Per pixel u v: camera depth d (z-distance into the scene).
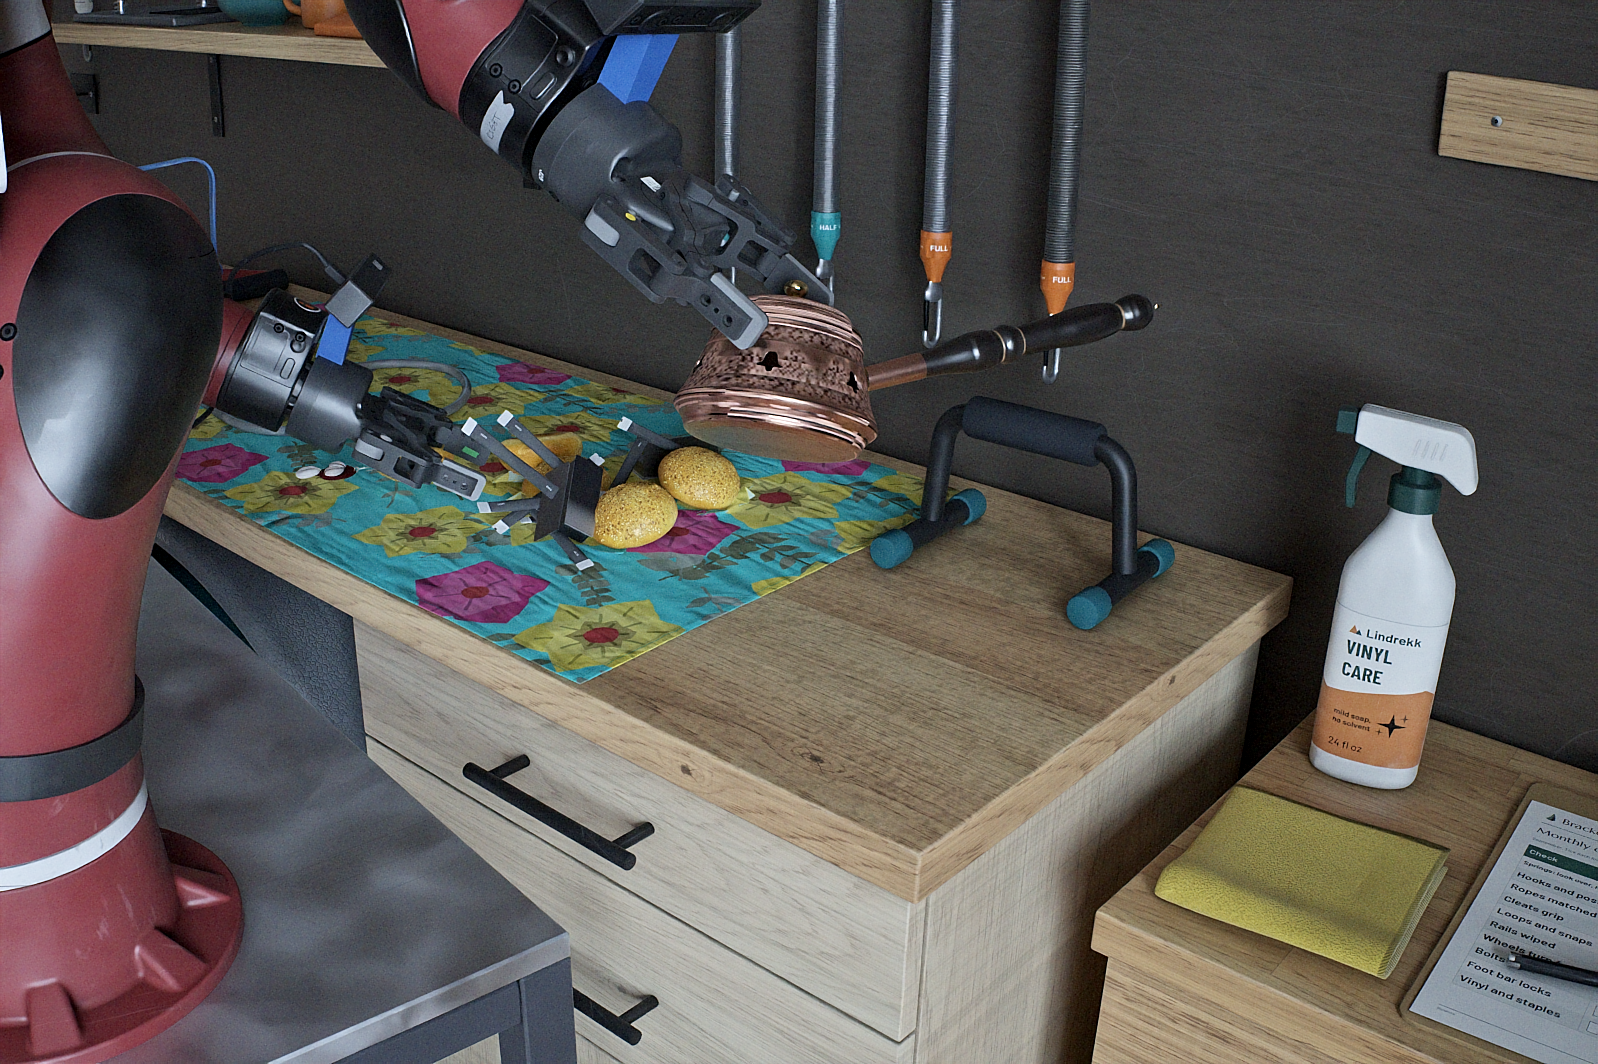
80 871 0.667
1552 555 1.048
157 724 0.948
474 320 1.818
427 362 1.655
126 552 0.633
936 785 0.892
